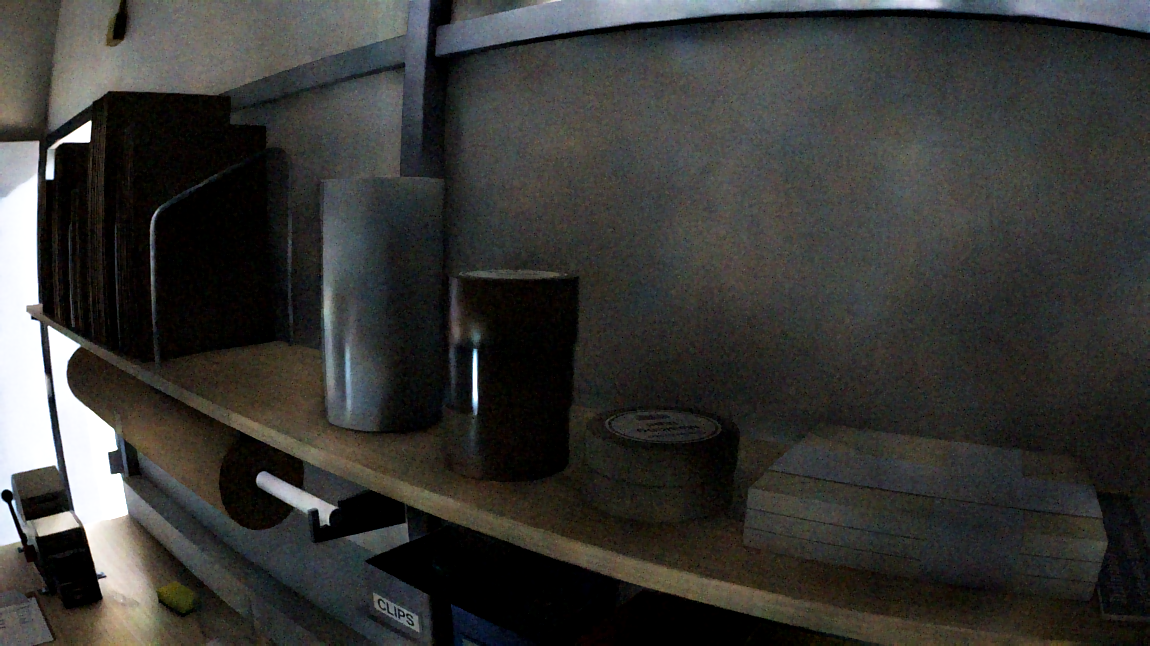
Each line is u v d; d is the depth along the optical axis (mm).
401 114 906
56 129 2069
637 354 746
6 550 1260
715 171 675
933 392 577
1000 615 296
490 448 510
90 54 1780
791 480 417
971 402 557
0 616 980
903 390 593
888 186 582
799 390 651
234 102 1102
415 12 810
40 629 999
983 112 521
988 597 317
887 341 598
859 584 352
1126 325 463
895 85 564
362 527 847
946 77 536
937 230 561
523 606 790
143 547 1484
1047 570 304
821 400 640
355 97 958
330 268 603
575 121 757
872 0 533
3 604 1021
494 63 810
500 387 501
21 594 1080
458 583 736
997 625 288
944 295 564
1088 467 491
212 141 916
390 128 920
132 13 1522
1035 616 287
